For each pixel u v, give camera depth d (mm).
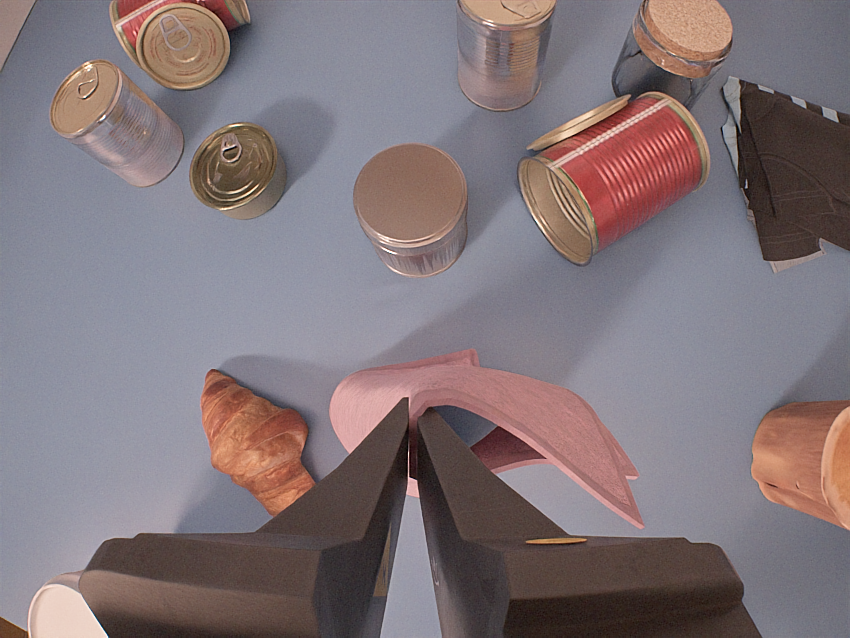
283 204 415
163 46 406
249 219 417
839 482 244
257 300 404
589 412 218
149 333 410
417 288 391
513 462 138
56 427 407
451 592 78
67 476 398
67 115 336
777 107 356
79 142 340
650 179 306
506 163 400
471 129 408
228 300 406
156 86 455
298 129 426
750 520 332
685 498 342
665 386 358
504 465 135
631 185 304
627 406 359
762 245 362
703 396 353
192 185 384
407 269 372
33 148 465
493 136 405
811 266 358
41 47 495
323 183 414
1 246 449
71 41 488
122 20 379
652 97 320
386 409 160
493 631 51
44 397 413
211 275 412
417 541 360
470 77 379
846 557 315
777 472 300
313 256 404
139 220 430
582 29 415
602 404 361
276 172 391
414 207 315
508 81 365
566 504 352
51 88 478
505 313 380
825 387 341
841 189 343
